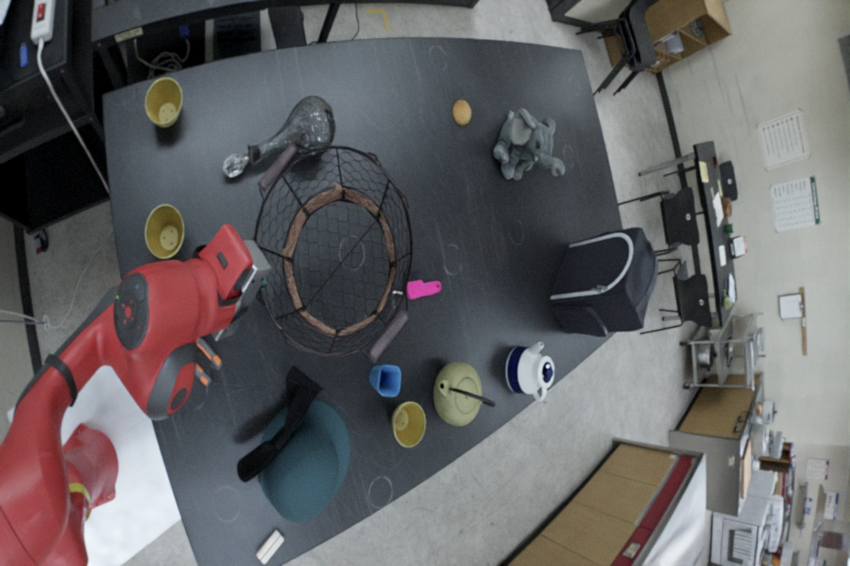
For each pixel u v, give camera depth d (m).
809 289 2.755
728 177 3.436
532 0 2.879
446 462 1.152
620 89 3.289
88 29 0.775
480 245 1.265
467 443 1.193
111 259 1.399
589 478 2.775
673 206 2.740
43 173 1.107
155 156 0.804
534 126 1.169
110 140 0.742
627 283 1.108
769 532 3.619
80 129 1.200
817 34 2.091
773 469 5.562
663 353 3.550
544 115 1.479
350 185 1.059
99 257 1.369
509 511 2.390
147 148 0.793
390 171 1.122
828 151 2.299
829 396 2.591
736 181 3.404
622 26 2.739
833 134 2.205
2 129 0.606
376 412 1.054
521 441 2.468
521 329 1.331
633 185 3.418
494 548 2.315
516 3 2.770
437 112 1.218
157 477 0.824
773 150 2.899
